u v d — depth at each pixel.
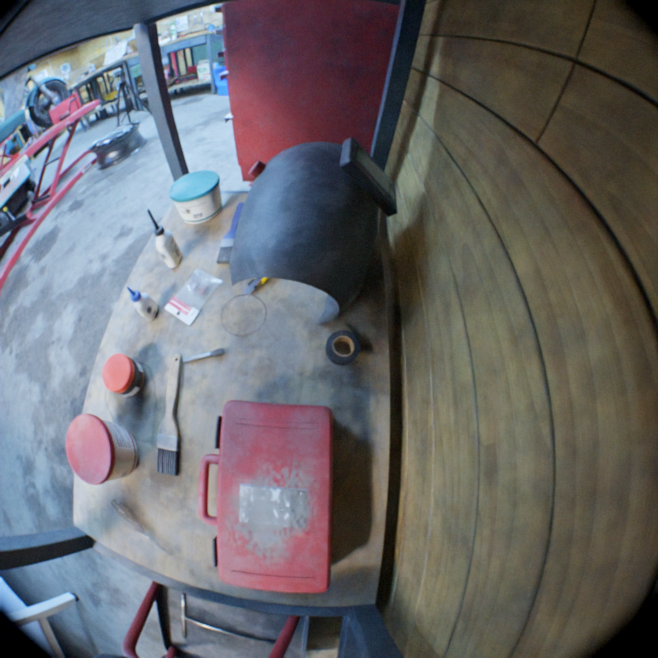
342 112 0.537
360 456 0.341
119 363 0.323
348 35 0.334
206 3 0.162
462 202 0.261
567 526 0.061
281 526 0.227
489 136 0.184
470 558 0.132
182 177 0.517
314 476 0.266
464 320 0.261
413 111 0.405
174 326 0.420
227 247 0.506
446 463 0.235
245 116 0.547
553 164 0.114
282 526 0.228
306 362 0.410
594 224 0.085
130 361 0.334
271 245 0.288
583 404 0.088
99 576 0.211
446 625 0.091
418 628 0.120
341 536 0.275
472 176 0.231
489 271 0.212
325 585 0.187
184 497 0.280
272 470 0.266
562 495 0.078
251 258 0.299
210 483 0.299
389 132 0.446
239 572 0.186
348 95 0.489
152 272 0.475
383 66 0.402
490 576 0.095
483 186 0.212
